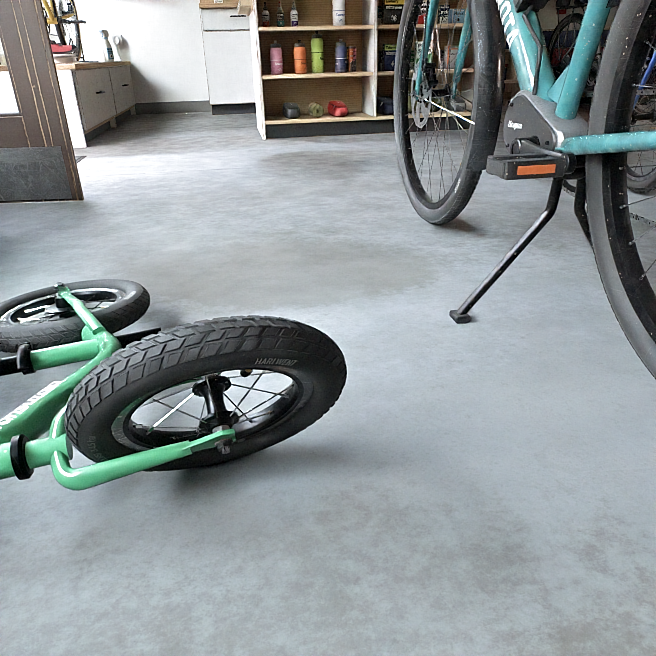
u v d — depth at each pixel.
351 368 0.919
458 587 0.540
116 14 4.850
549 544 0.584
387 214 1.786
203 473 0.696
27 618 0.521
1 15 1.763
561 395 0.833
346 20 3.502
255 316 0.511
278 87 3.603
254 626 0.508
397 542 0.591
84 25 4.845
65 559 0.581
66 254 1.497
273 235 1.609
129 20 4.884
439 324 1.059
